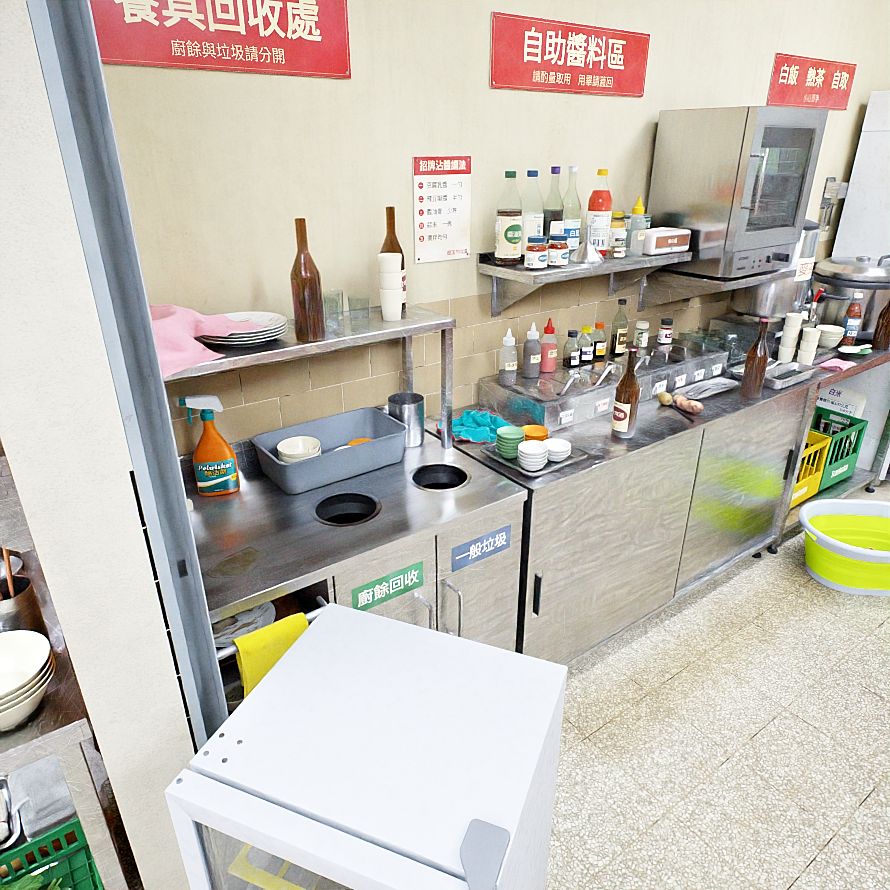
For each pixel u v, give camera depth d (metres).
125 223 0.901
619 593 2.217
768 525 2.818
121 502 0.996
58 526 0.953
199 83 1.476
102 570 1.015
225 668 1.433
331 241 1.793
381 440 1.805
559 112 2.104
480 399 2.296
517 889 0.975
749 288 2.780
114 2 1.332
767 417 2.463
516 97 1.988
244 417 1.818
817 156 2.344
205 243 1.600
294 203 1.697
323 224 1.763
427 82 1.801
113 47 1.356
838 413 3.371
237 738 0.999
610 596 2.188
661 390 2.371
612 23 2.108
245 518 1.601
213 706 1.300
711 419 2.183
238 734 1.006
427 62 1.781
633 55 2.199
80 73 0.833
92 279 0.871
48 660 1.105
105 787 1.879
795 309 2.766
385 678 1.112
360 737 1.001
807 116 2.222
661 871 1.661
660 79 2.319
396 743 0.991
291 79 1.589
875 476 3.427
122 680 1.100
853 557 2.587
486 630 1.858
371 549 1.478
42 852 1.499
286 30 1.540
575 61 2.066
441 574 1.663
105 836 1.229
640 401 2.322
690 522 2.384
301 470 1.682
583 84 2.116
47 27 0.757
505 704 1.060
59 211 0.824
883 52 3.127
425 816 0.883
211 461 1.660
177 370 1.387
